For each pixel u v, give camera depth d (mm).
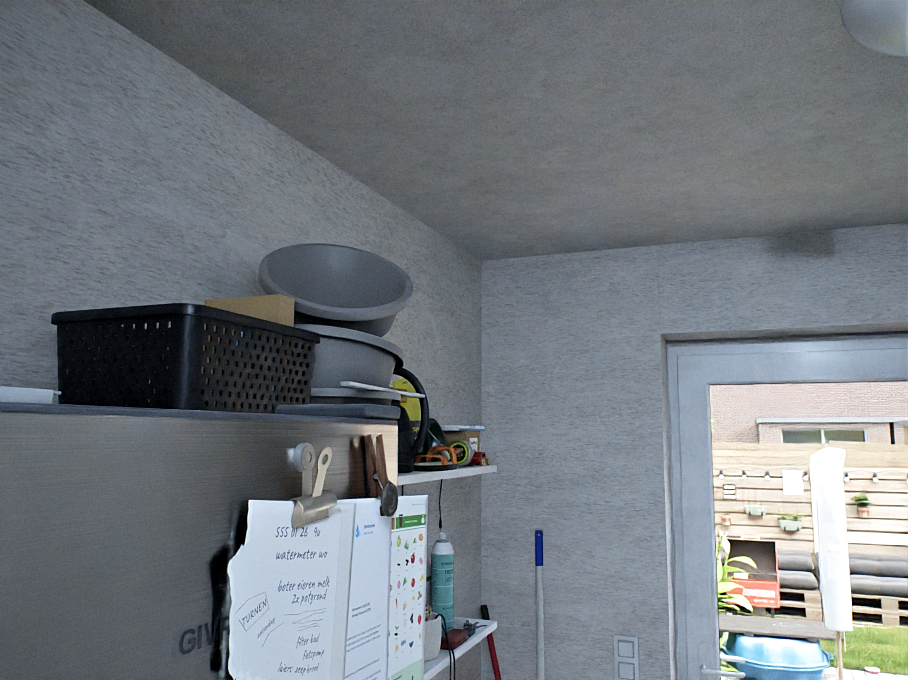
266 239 1543
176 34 1228
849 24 1100
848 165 1809
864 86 1401
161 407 917
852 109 1499
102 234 1146
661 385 2507
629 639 2438
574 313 2652
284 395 1105
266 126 1560
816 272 2366
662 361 2561
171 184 1291
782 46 1258
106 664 370
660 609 2422
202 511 438
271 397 1074
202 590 435
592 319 2624
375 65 1328
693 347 2683
